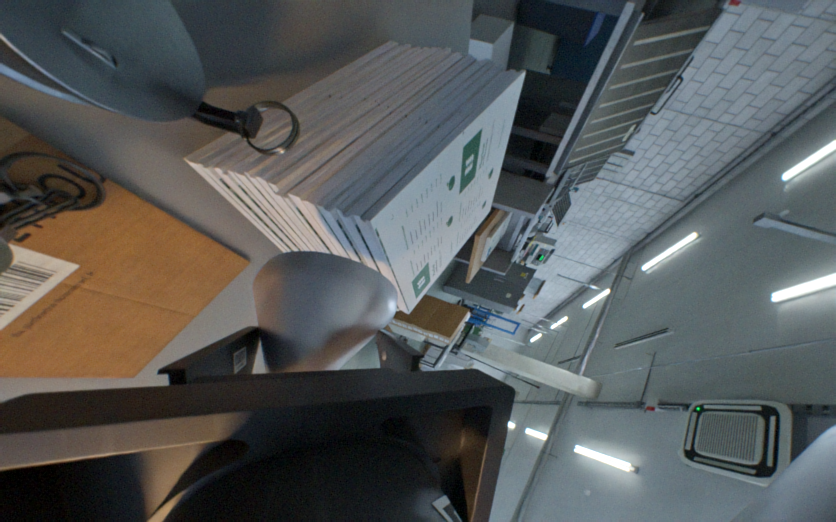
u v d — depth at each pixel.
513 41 2.056
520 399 10.632
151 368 0.252
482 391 0.069
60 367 0.191
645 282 6.501
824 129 3.997
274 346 0.119
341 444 0.054
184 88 0.140
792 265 3.192
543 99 2.045
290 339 0.118
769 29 3.756
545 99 2.139
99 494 0.051
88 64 0.112
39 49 0.102
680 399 3.555
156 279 0.212
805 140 4.236
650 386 4.226
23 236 0.147
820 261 2.914
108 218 0.171
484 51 1.178
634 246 8.044
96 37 0.110
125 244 0.185
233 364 0.095
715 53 4.128
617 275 8.012
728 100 4.554
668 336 4.531
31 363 0.177
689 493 2.767
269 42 0.196
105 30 0.111
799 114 4.363
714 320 3.807
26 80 0.122
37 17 0.098
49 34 0.102
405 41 0.298
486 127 0.256
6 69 0.117
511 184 1.595
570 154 1.364
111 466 0.051
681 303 4.728
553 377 5.567
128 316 0.210
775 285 3.244
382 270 0.260
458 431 0.087
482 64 0.256
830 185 3.349
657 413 3.777
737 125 4.806
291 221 0.223
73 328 0.186
